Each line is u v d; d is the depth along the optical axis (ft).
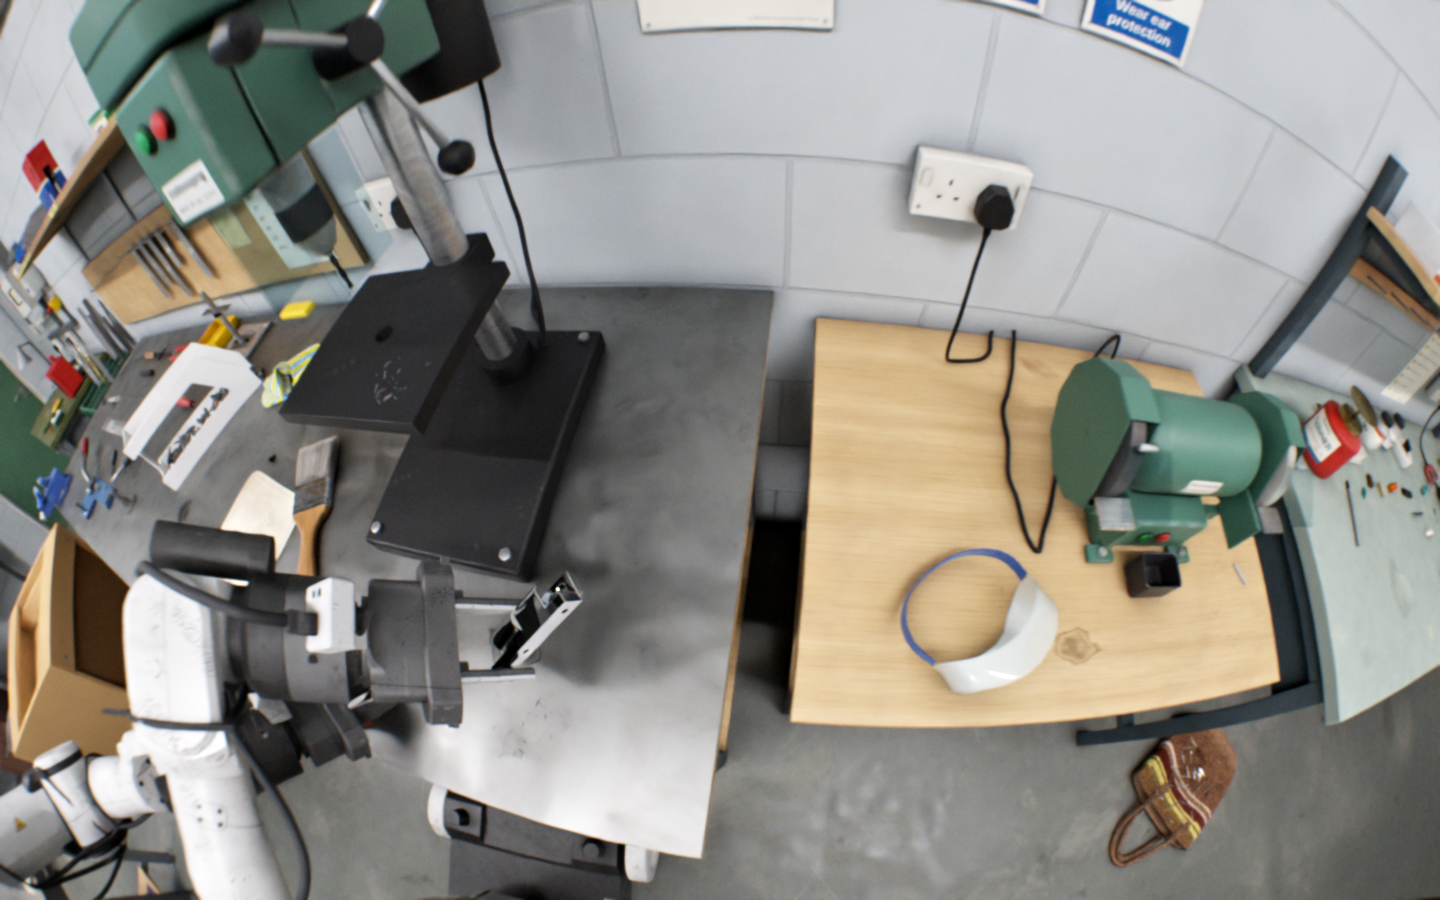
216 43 0.326
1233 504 1.451
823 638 1.727
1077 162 1.543
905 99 1.535
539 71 1.577
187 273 2.476
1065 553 1.800
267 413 2.341
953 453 2.097
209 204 0.616
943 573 1.817
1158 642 1.528
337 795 3.467
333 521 1.909
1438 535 1.089
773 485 4.287
